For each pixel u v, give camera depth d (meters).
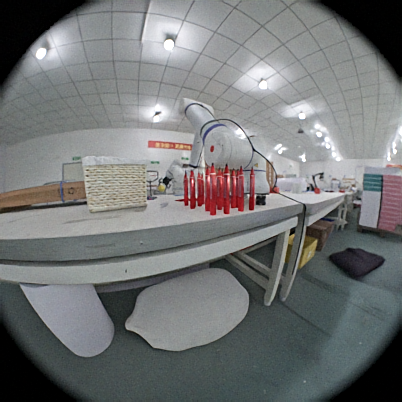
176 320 0.446
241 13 0.616
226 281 0.703
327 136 4.477
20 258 0.096
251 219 0.360
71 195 0.579
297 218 0.554
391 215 0.807
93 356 0.237
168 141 5.569
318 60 1.061
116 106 3.000
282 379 0.181
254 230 0.409
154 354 0.359
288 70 1.687
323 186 9.663
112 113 3.316
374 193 1.127
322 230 1.122
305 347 0.295
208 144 0.514
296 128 4.553
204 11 0.637
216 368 0.304
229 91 2.865
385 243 0.757
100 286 0.702
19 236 0.106
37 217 0.267
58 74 0.910
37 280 0.124
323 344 0.260
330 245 1.242
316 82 1.707
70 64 0.881
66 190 0.558
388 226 0.857
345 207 1.567
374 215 1.137
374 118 1.600
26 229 0.146
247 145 0.495
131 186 0.465
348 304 0.403
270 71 1.880
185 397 0.160
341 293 0.521
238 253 1.104
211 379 0.249
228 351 0.390
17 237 0.099
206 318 0.476
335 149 5.839
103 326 0.366
